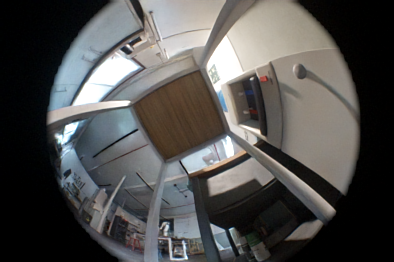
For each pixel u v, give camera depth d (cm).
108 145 196.7
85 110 8.5
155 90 35.7
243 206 30.0
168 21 29.8
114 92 163.0
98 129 188.9
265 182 31.4
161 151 44.9
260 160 22.6
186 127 44.2
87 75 21.5
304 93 11.0
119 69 105.2
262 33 28.0
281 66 13.9
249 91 41.4
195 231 273.8
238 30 42.0
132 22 15.7
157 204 20.6
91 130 177.0
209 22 41.6
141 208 330.5
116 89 158.0
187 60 207.8
